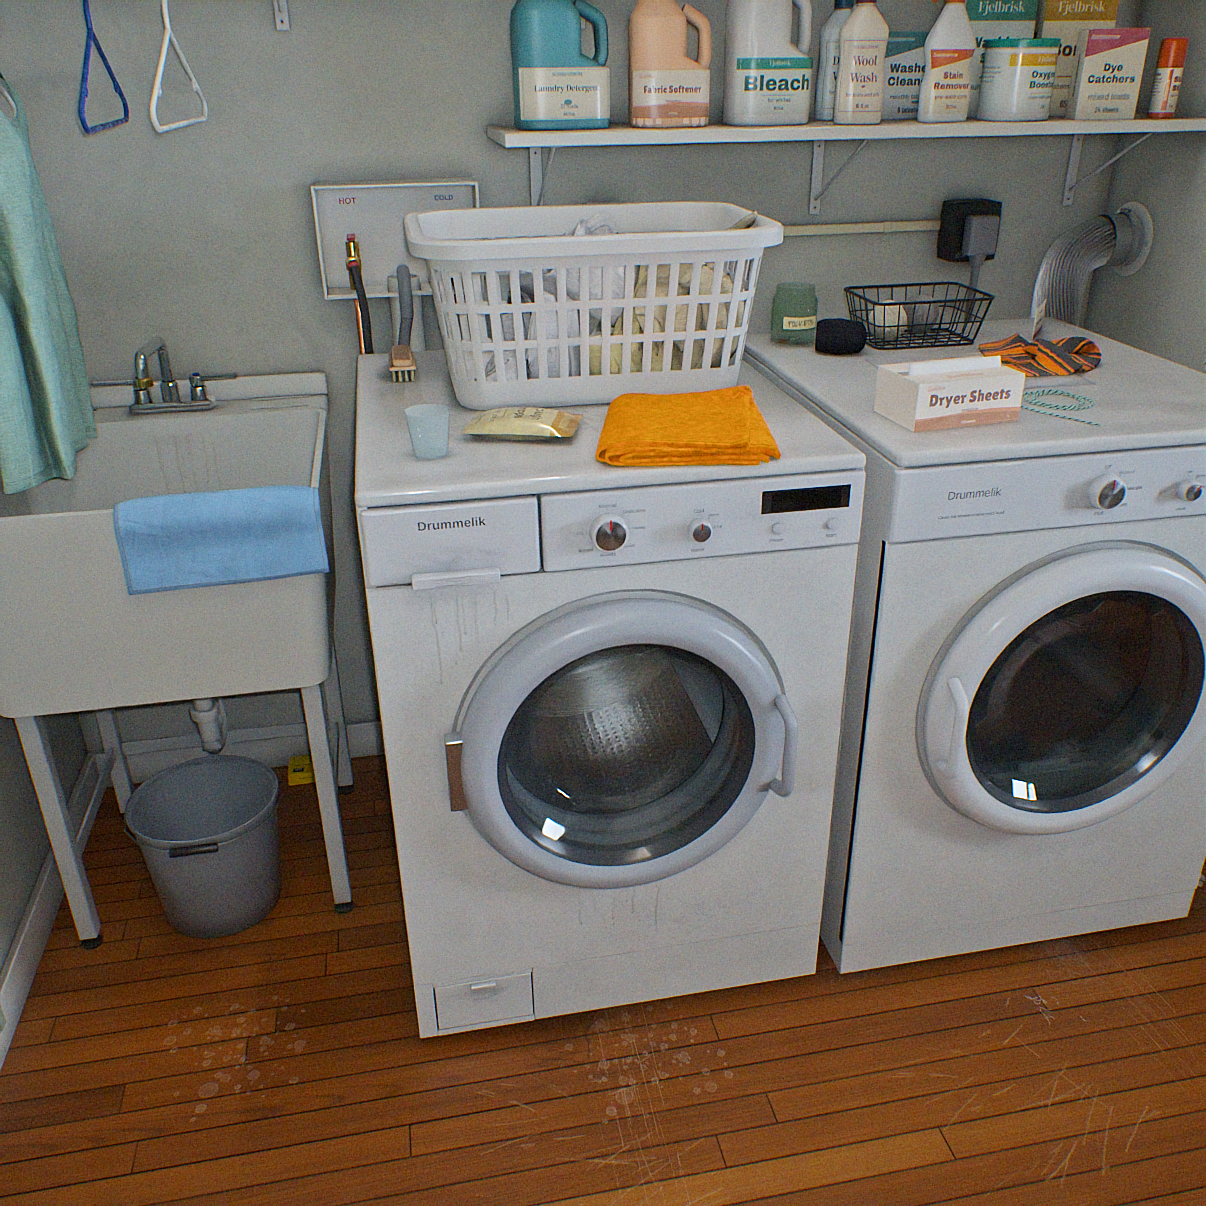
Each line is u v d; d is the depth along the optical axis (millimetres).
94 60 1897
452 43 1995
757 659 1560
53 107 1915
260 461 2136
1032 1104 1716
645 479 1444
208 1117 1709
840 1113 1705
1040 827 1791
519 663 1483
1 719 1980
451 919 1703
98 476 2086
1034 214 2357
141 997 1930
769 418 1645
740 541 1510
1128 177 2297
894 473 1512
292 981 1960
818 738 1692
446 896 1682
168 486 2119
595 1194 1587
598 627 1479
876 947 1908
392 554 1417
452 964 1743
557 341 1642
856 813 1770
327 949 2030
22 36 1862
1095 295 2442
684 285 1683
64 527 1639
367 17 1951
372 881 2198
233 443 2113
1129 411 1660
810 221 2267
